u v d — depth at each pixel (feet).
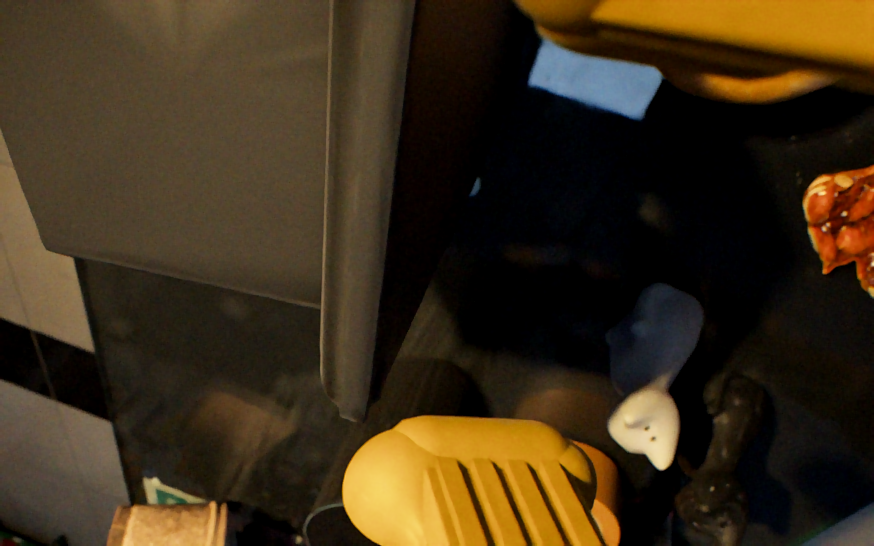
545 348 1.262
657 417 0.900
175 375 1.750
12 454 9.638
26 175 0.529
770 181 0.908
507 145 0.993
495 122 0.843
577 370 1.276
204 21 0.390
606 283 1.112
